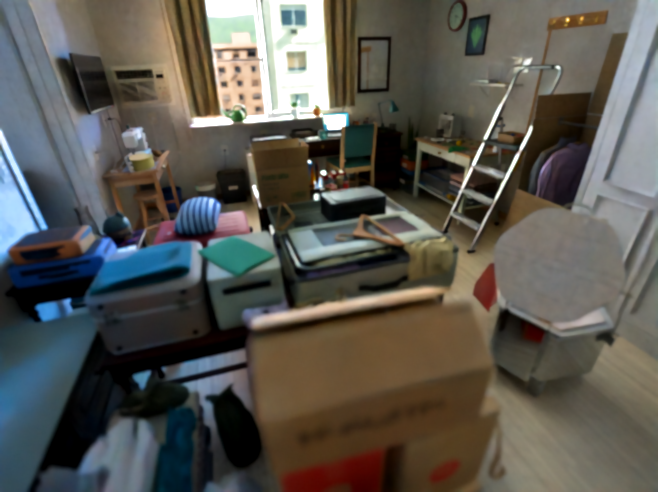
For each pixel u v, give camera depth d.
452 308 0.739
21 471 0.862
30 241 1.439
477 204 3.359
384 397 0.656
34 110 2.295
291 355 0.658
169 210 3.950
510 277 1.448
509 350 1.501
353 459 0.789
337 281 1.360
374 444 0.728
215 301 1.300
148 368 1.323
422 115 4.592
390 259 1.411
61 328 1.366
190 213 1.663
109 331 1.212
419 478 0.856
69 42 2.602
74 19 2.771
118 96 3.516
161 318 1.251
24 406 1.039
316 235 1.650
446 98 4.041
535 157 2.505
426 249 1.399
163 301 1.222
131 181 2.893
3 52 2.134
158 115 3.706
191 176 4.105
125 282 1.194
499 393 1.654
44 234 1.500
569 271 1.305
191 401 1.271
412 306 0.887
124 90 3.426
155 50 3.432
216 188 4.261
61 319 1.417
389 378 0.661
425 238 1.489
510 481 1.299
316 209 2.155
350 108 4.304
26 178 2.620
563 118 2.415
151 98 3.561
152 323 1.249
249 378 1.162
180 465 1.030
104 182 2.864
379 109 4.259
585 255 1.279
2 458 0.893
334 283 1.360
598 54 2.340
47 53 2.205
